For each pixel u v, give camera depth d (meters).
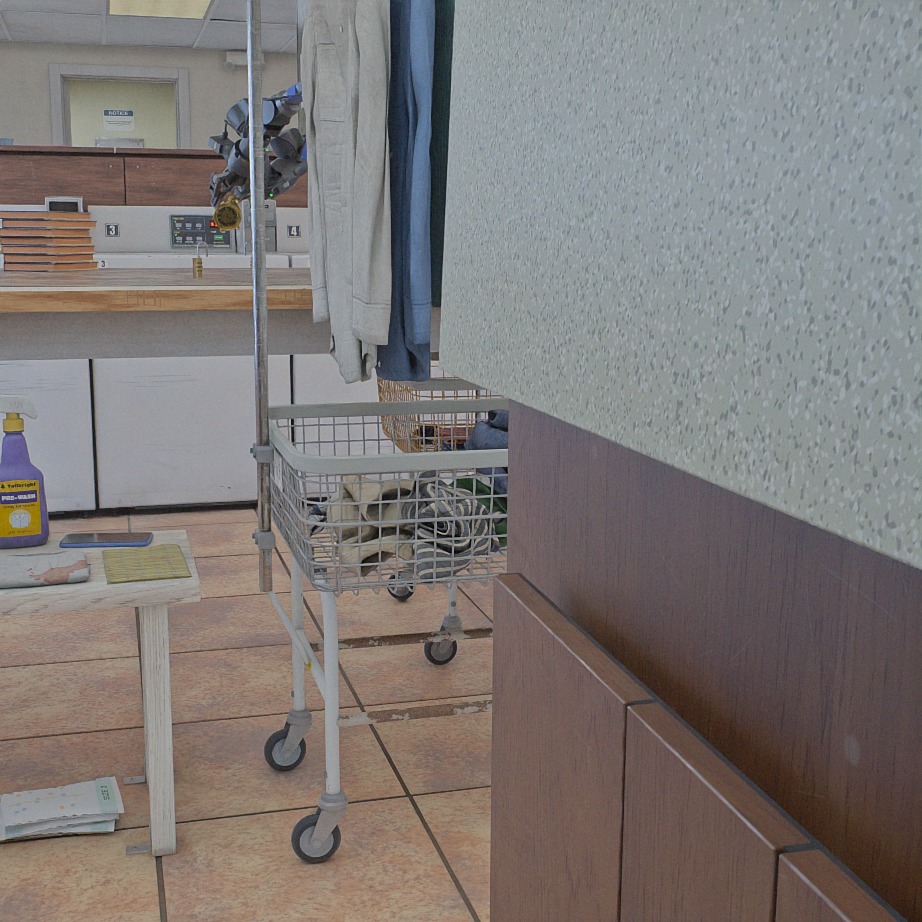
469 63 0.813
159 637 1.963
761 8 0.452
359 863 2.007
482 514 2.025
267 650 3.022
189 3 7.100
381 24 1.752
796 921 0.419
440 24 1.910
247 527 4.272
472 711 2.029
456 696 2.735
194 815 2.169
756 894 0.446
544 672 0.680
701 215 0.498
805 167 0.424
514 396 0.723
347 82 1.884
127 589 1.923
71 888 1.926
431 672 2.878
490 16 0.769
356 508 2.070
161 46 8.747
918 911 0.438
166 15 7.502
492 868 0.803
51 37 8.375
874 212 0.386
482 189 0.785
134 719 2.592
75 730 2.533
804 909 0.413
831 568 0.482
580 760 0.627
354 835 2.099
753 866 0.448
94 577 1.969
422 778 2.320
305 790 2.268
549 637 0.669
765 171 0.449
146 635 1.957
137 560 2.061
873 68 0.386
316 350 2.489
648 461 0.642
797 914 0.418
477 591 3.528
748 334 0.461
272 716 2.612
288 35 8.237
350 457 1.806
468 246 0.815
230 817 2.166
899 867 0.447
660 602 0.635
